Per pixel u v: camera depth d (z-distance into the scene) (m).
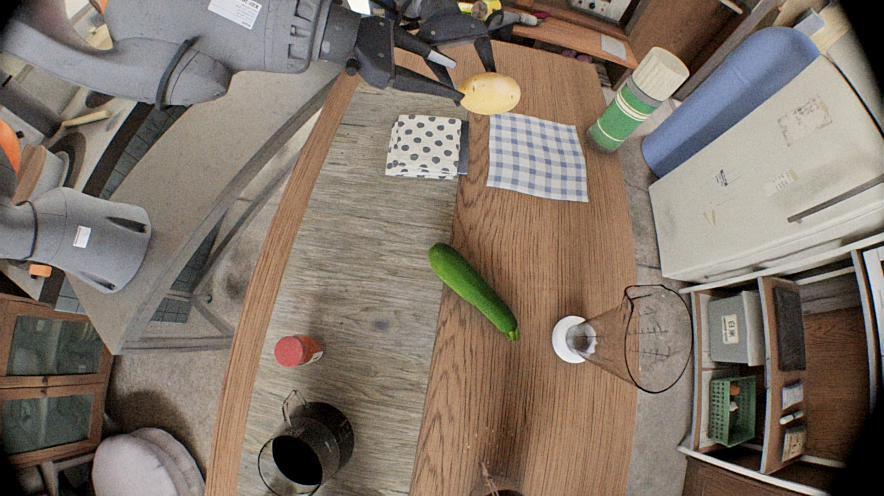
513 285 0.422
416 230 0.444
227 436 0.317
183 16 0.119
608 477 0.317
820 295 0.604
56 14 0.070
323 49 0.203
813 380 0.554
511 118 0.547
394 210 0.455
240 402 0.338
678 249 1.046
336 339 0.379
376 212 0.453
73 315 0.610
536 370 0.377
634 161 1.422
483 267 0.431
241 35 0.154
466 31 0.298
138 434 0.721
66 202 0.299
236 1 0.134
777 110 0.553
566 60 0.650
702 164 0.935
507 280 0.425
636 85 0.374
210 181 0.533
